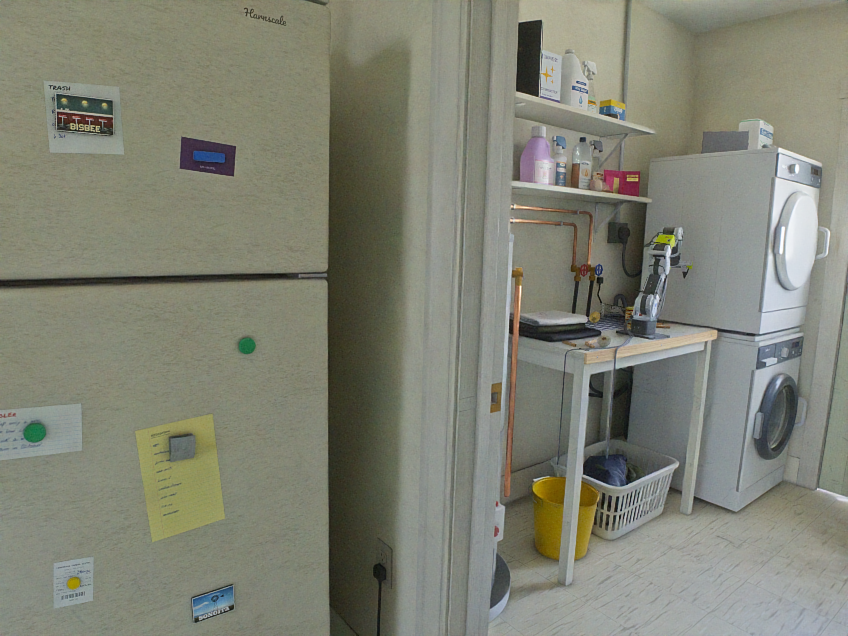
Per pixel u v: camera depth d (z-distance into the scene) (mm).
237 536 1011
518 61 2158
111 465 864
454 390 1122
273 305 997
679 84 3168
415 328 1228
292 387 1041
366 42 1312
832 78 2669
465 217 1074
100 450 851
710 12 2871
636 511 2419
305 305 1035
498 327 1168
